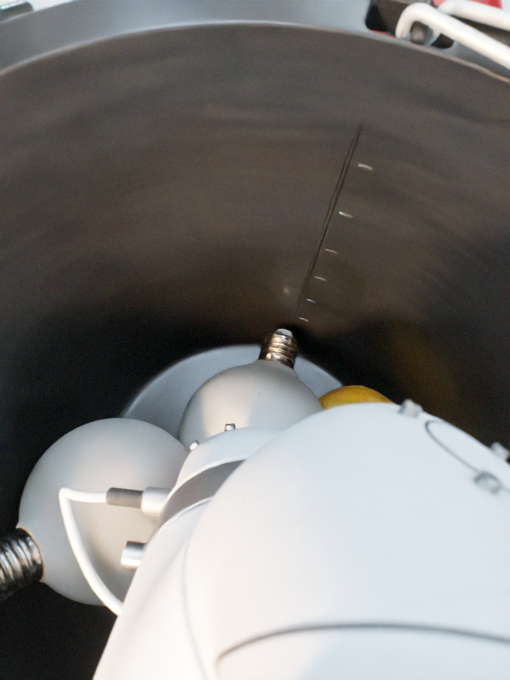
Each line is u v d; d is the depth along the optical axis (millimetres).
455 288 202
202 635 68
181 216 209
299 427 87
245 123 162
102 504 211
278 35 131
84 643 262
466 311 206
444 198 168
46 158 156
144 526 215
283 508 62
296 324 327
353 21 128
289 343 311
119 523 211
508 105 129
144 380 359
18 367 230
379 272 227
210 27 130
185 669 69
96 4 130
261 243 236
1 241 174
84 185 173
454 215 171
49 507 214
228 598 58
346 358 336
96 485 215
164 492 182
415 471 63
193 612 72
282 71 142
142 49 133
